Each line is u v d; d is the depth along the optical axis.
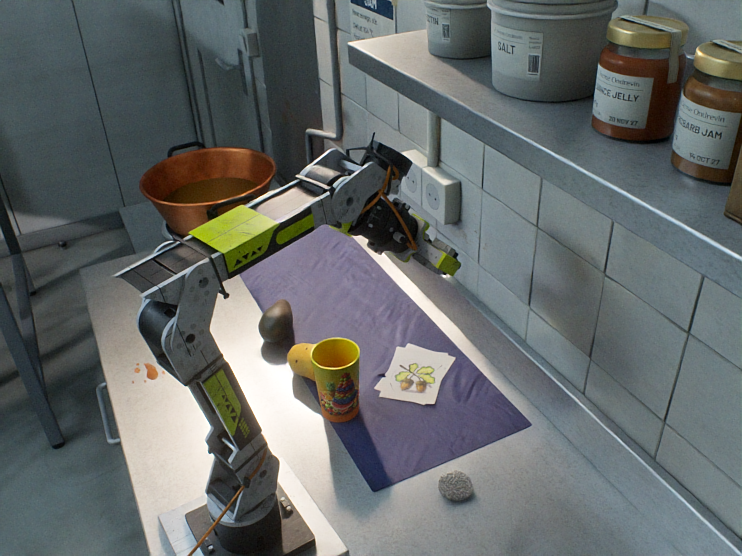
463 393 1.227
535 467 1.082
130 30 3.181
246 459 0.878
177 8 3.093
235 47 2.419
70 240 3.527
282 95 2.069
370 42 0.942
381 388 1.244
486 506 1.024
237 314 1.456
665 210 0.517
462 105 0.725
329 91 1.719
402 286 1.516
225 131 2.997
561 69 0.696
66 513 2.097
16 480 2.213
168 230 2.029
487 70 0.816
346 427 1.170
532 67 0.701
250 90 2.336
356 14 1.448
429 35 0.870
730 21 0.676
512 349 1.209
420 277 1.479
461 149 1.222
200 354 0.756
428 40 0.881
